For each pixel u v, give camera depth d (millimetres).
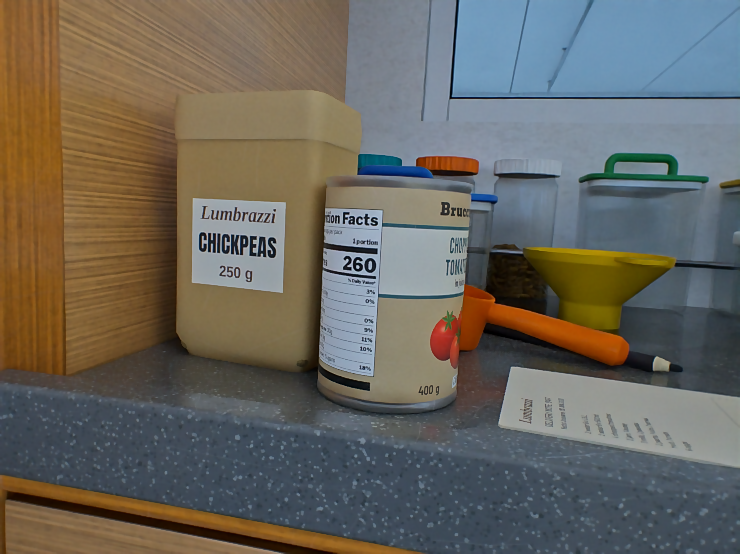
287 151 281
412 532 182
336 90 697
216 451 196
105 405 204
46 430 212
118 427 204
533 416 247
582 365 350
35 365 252
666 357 387
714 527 160
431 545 181
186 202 308
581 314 487
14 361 241
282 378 288
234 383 275
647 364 343
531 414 250
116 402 204
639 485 164
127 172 306
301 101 274
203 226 304
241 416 194
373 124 740
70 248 269
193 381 275
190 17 356
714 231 661
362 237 238
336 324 251
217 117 293
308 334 291
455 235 245
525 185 704
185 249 311
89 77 272
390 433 185
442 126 719
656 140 664
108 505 225
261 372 296
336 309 250
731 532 160
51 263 257
